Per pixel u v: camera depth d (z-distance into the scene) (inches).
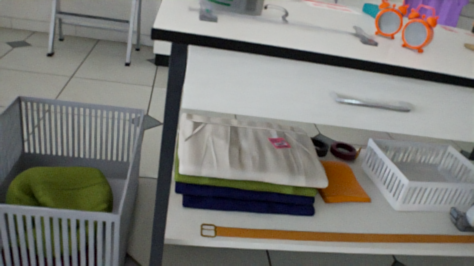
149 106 70.76
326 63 23.23
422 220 40.35
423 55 28.10
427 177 48.69
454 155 48.32
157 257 30.33
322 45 24.57
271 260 42.59
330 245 34.47
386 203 42.01
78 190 41.05
